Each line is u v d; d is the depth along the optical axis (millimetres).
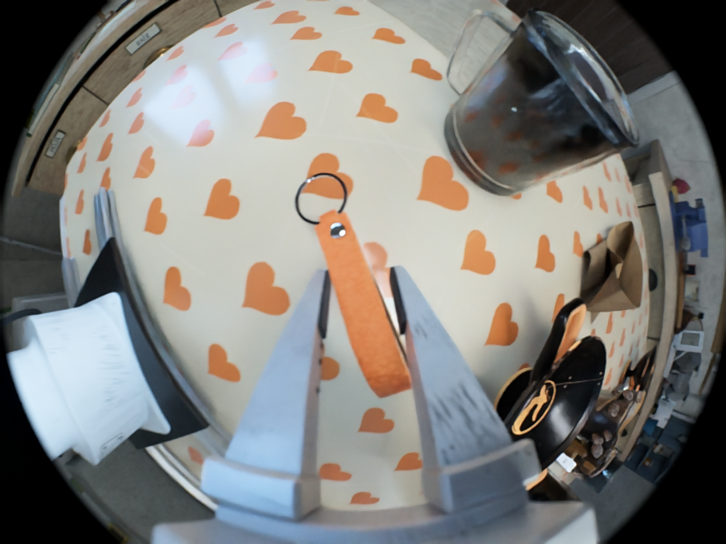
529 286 155
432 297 145
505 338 153
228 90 126
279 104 132
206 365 128
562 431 112
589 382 110
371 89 139
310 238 136
